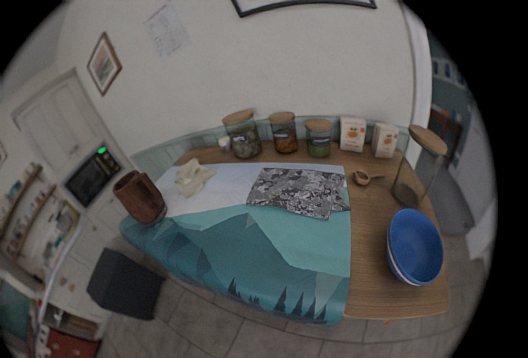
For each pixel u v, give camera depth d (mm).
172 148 914
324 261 231
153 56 419
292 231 299
